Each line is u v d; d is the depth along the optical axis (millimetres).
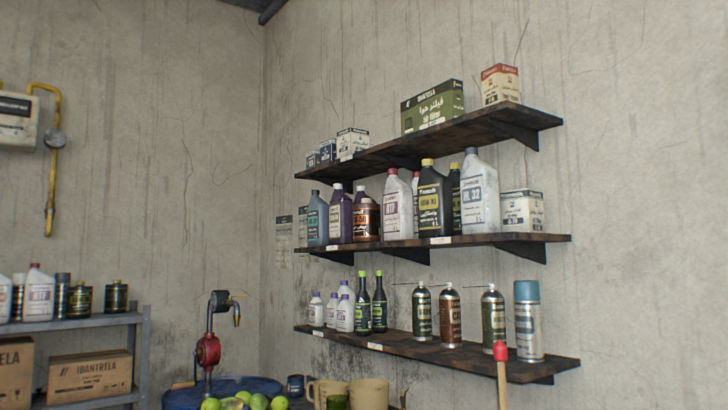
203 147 2655
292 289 2431
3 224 2065
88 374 1952
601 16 1181
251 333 2706
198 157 2631
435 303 1587
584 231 1180
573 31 1240
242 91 2842
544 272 1263
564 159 1237
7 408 1777
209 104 2706
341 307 1689
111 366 2004
